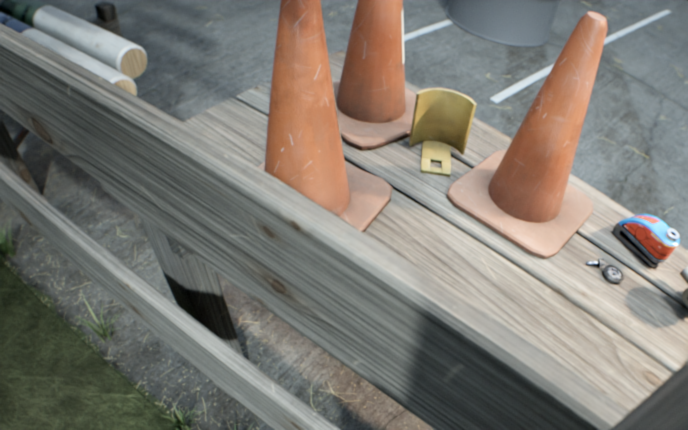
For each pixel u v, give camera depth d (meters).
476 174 0.735
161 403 1.091
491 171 0.747
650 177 1.991
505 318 0.635
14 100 0.425
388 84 0.694
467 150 0.778
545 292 0.672
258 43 1.835
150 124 0.325
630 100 2.306
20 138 1.097
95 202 1.290
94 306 1.150
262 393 0.660
